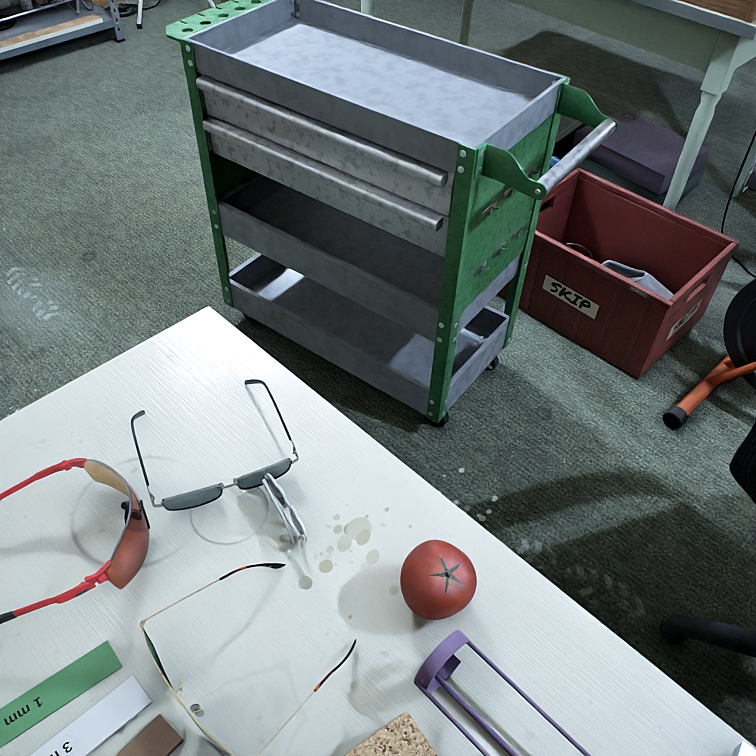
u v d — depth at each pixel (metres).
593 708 0.574
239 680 0.581
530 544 1.582
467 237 1.339
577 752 0.551
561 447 1.768
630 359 1.907
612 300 1.849
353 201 1.455
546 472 1.715
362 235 1.803
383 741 0.521
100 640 0.601
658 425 1.823
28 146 2.662
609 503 1.660
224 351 0.835
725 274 2.249
